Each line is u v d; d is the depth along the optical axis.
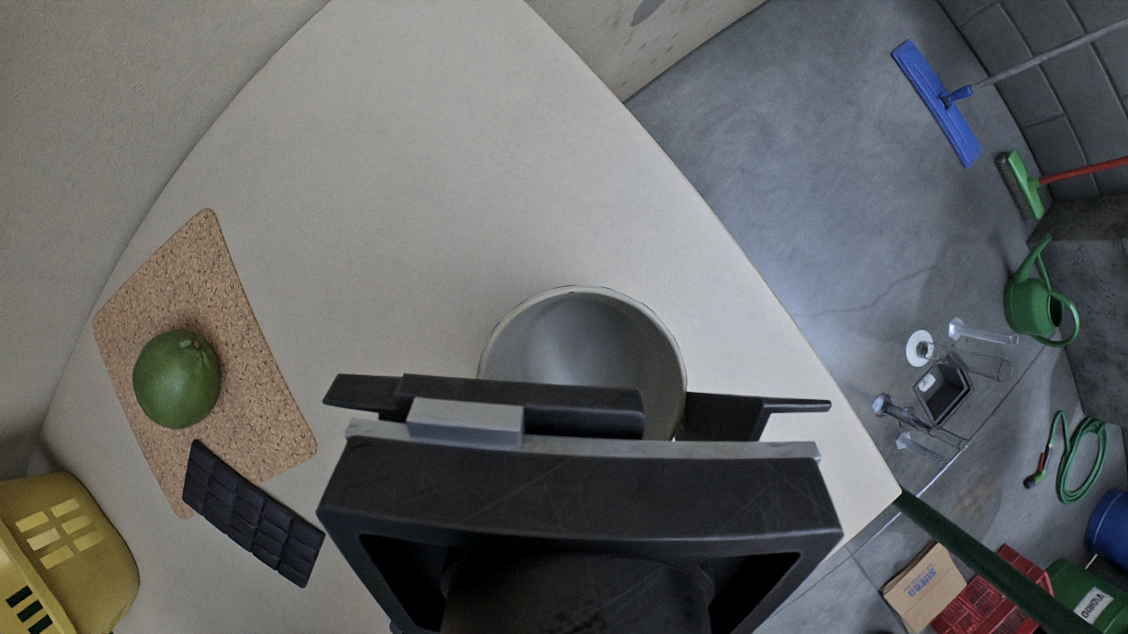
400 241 0.263
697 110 1.105
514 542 0.074
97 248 0.237
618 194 0.262
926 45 1.079
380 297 0.267
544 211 0.263
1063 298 0.935
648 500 0.079
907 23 1.072
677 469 0.086
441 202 0.262
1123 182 0.806
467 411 0.089
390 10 0.249
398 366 0.271
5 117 0.111
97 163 0.190
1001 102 1.093
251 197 0.259
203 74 0.218
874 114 1.104
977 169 1.117
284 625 0.292
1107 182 0.866
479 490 0.079
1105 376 1.014
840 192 1.126
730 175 1.122
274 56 0.250
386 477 0.079
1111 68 0.654
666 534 0.074
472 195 0.261
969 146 1.093
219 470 0.268
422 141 0.258
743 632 0.106
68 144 0.160
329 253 0.264
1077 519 1.257
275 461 0.275
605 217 0.263
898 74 1.090
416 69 0.253
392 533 0.075
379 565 0.086
